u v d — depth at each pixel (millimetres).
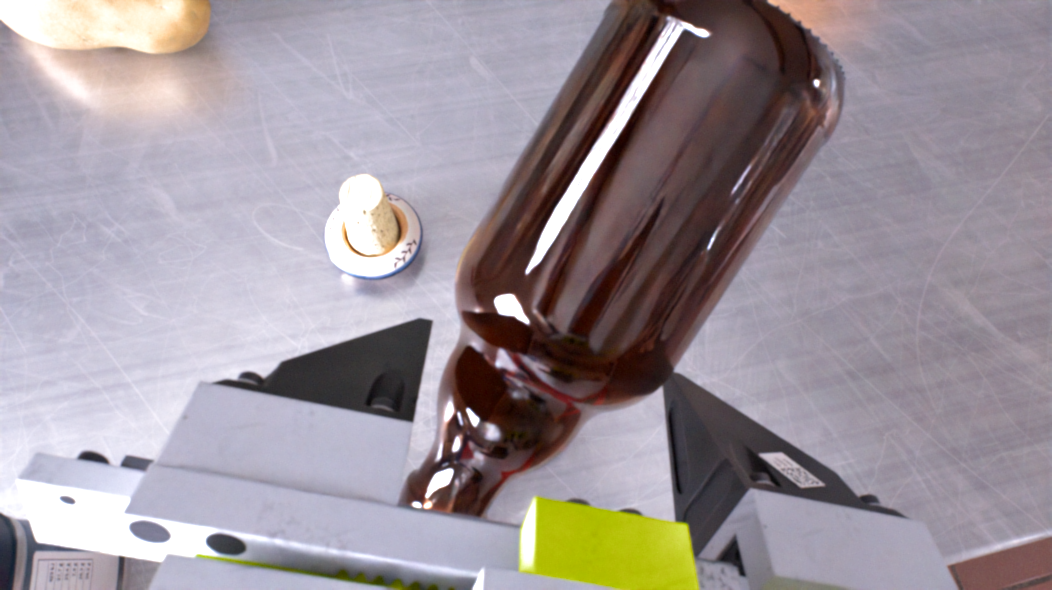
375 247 303
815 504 147
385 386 156
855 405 315
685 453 185
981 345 330
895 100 379
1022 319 337
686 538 118
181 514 109
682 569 113
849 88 380
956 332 332
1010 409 320
